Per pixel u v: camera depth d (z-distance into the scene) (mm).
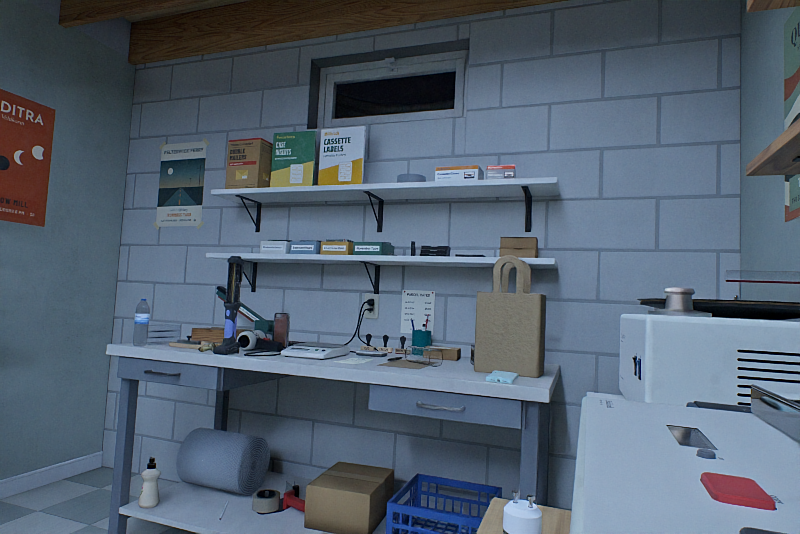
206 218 2679
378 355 1948
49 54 2468
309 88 2536
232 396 2531
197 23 2732
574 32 2110
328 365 1627
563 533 388
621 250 1982
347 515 1762
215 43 2679
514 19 2202
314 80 2580
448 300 2199
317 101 2614
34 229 2420
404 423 2220
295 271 2468
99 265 2750
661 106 1975
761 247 1629
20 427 2380
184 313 2675
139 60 2856
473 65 2249
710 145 1906
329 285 2399
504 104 2185
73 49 2583
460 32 2281
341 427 2319
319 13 2474
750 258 1733
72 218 2598
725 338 655
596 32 2080
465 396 1456
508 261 1632
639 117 1999
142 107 2896
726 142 1890
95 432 2750
